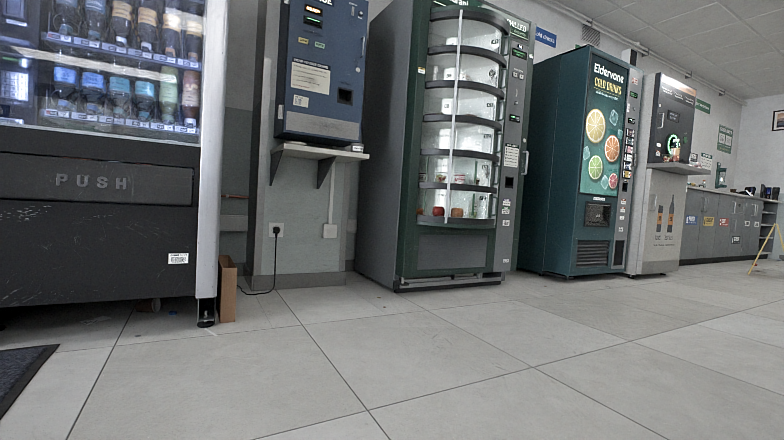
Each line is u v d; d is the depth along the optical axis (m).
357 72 1.897
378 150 2.307
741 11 3.464
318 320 1.578
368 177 2.428
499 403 1.006
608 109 2.776
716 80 5.238
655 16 3.676
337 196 2.171
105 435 0.771
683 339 1.629
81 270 1.150
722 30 3.842
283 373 1.096
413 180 1.979
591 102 2.664
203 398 0.936
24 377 0.963
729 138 5.826
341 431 0.842
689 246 4.071
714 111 5.481
